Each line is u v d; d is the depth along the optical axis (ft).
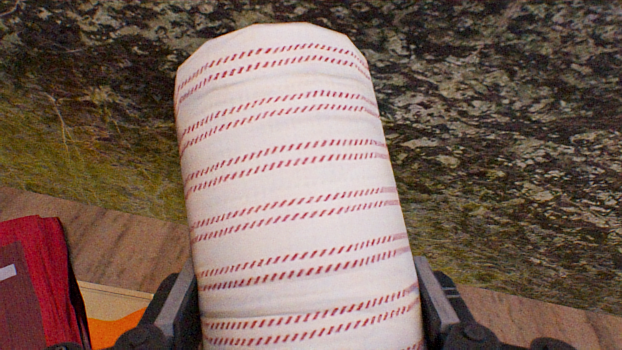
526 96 0.884
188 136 0.420
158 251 1.310
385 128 1.000
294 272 0.348
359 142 0.401
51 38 0.990
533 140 0.953
